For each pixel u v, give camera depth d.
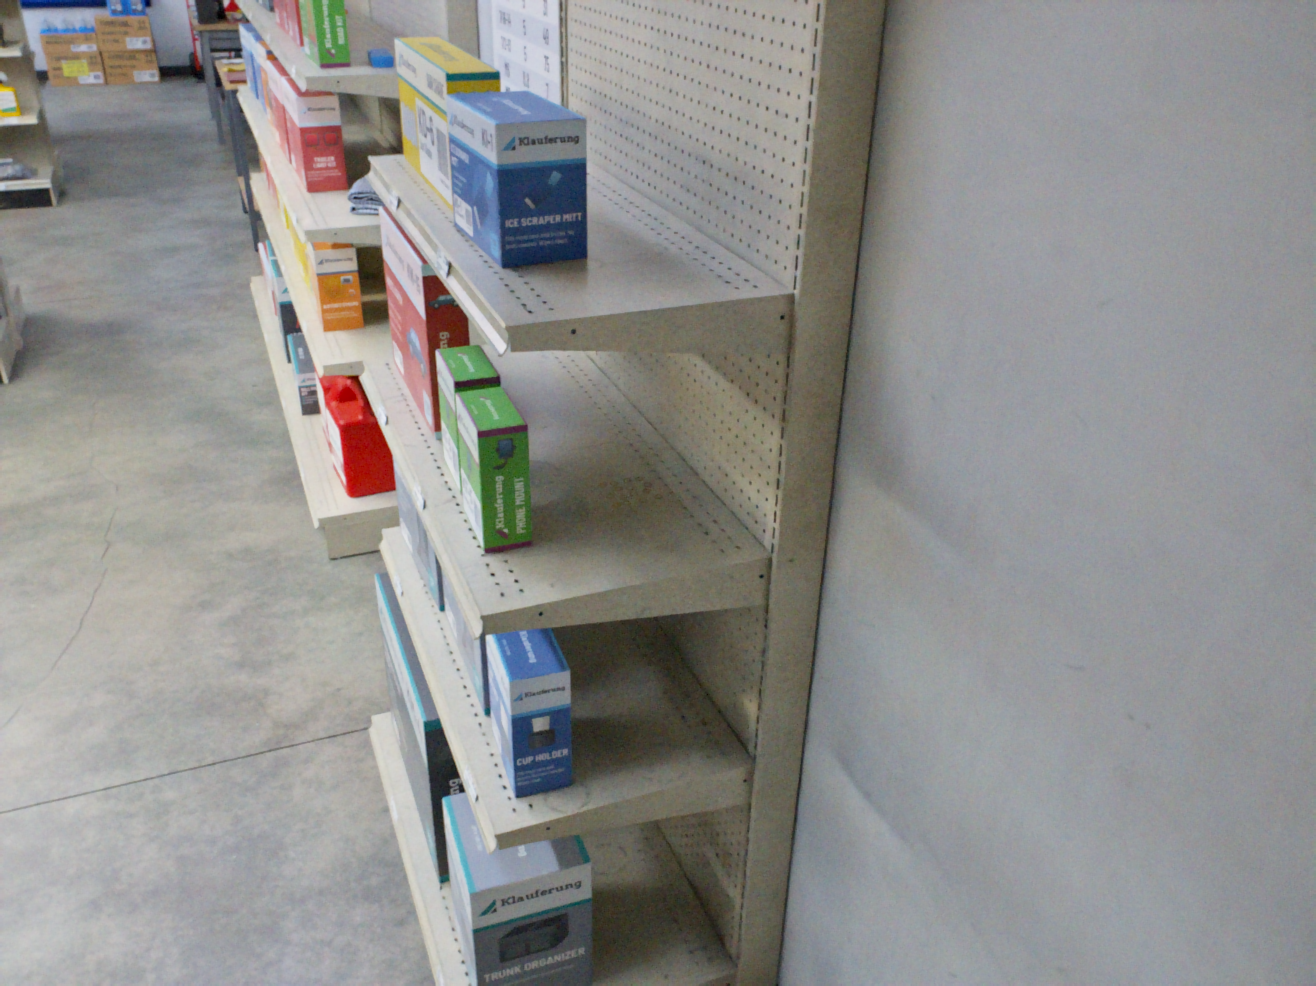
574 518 1.628
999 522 1.185
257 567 3.350
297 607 3.171
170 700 2.804
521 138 1.357
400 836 2.261
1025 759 1.211
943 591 1.305
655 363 1.858
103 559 3.372
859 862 1.620
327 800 2.511
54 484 3.777
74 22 10.884
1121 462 1.006
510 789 1.671
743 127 1.427
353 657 2.973
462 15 2.809
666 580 1.495
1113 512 1.026
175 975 2.105
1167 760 1.014
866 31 1.221
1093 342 1.014
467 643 1.859
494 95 1.509
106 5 10.907
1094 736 1.101
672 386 1.803
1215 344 0.890
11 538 3.467
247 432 4.159
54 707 2.772
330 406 3.404
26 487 3.755
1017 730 1.216
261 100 4.430
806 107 1.266
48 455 3.964
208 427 4.190
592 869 2.156
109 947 2.157
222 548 3.440
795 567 1.547
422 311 1.749
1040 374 1.087
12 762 2.598
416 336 1.840
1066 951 1.199
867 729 1.531
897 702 1.444
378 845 2.397
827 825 1.699
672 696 1.870
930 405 1.268
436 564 2.021
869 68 1.243
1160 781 1.026
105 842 2.390
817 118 1.247
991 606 1.223
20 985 2.079
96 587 3.239
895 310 1.302
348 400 3.418
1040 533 1.126
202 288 5.591
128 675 2.888
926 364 1.262
